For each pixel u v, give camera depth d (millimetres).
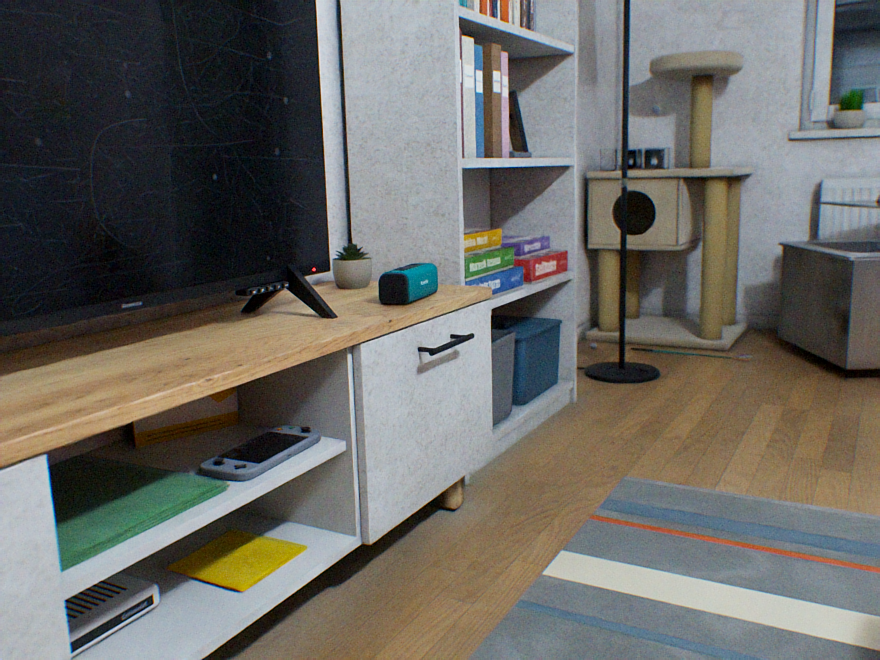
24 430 853
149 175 1194
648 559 1574
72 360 1177
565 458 2144
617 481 1979
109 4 1114
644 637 1315
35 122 1030
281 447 1319
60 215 1070
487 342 1795
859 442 2203
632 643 1300
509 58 2518
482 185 2605
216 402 1464
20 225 1022
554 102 2497
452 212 1860
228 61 1318
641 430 2352
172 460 1320
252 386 1480
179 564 1327
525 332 2398
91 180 1108
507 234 2652
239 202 1362
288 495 1485
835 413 2459
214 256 1320
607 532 1694
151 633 1143
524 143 2405
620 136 3883
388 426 1454
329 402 1400
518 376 2347
